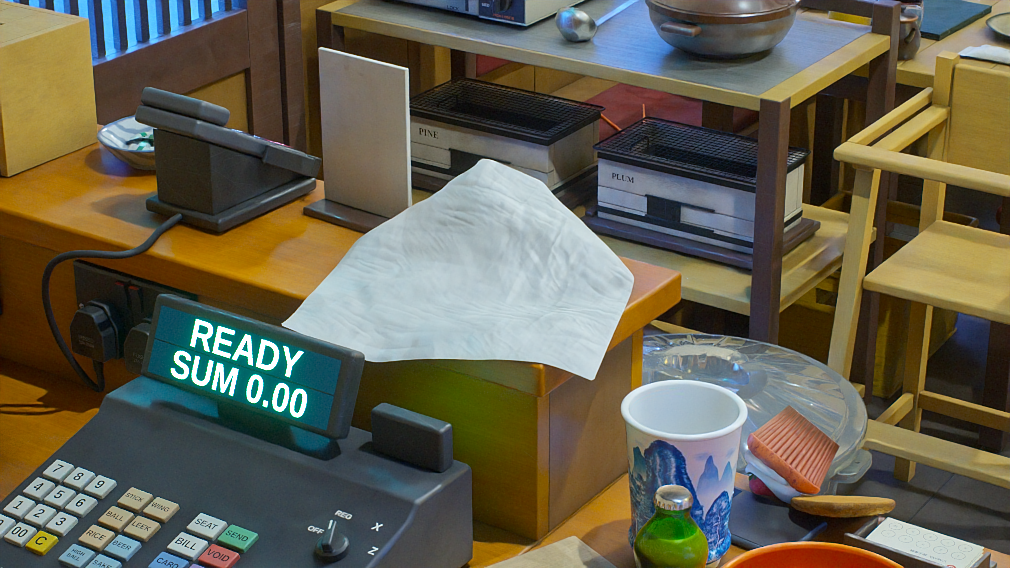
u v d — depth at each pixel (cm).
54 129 205.8
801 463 174.4
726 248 341.2
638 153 346.2
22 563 161.8
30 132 203.1
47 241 192.8
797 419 175.4
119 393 176.2
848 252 318.6
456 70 394.4
